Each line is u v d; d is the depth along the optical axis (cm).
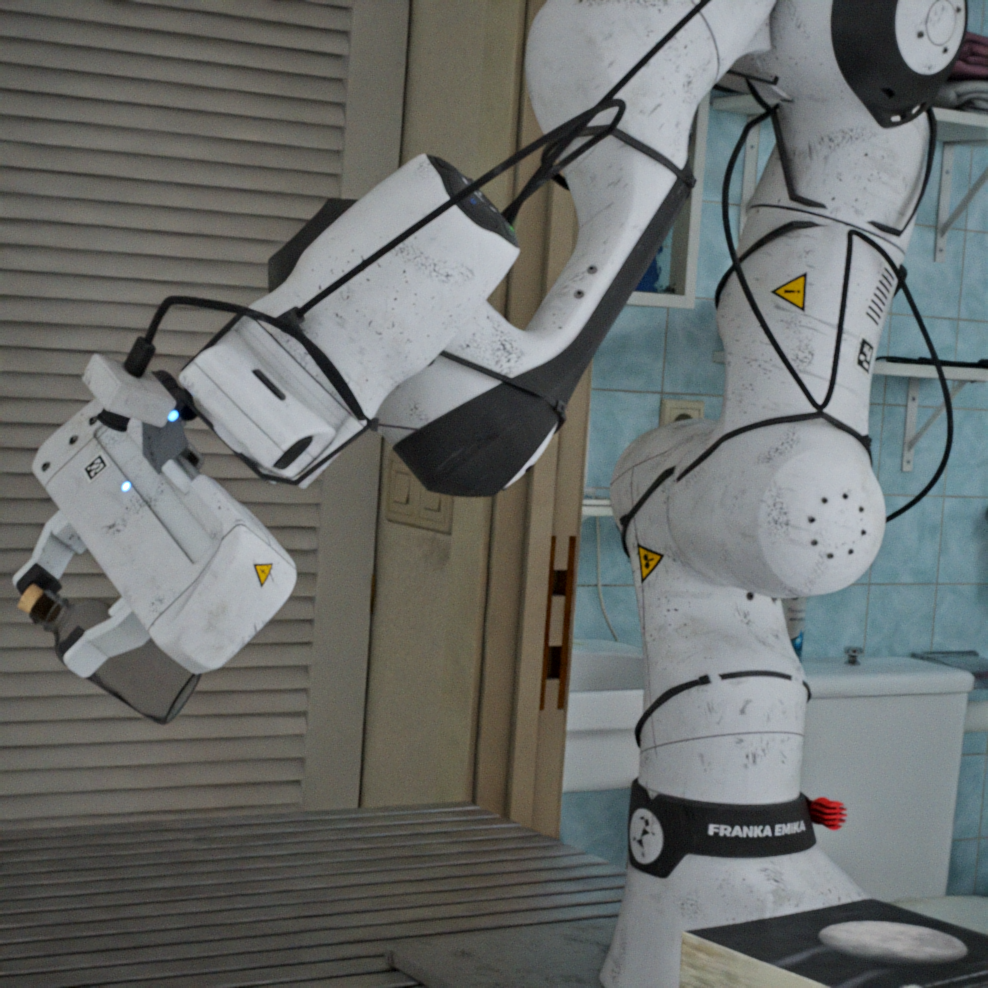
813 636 360.6
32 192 224.1
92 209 228.1
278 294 113.8
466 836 196.7
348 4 240.3
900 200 145.1
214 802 241.5
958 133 349.9
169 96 230.9
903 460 366.4
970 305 371.2
